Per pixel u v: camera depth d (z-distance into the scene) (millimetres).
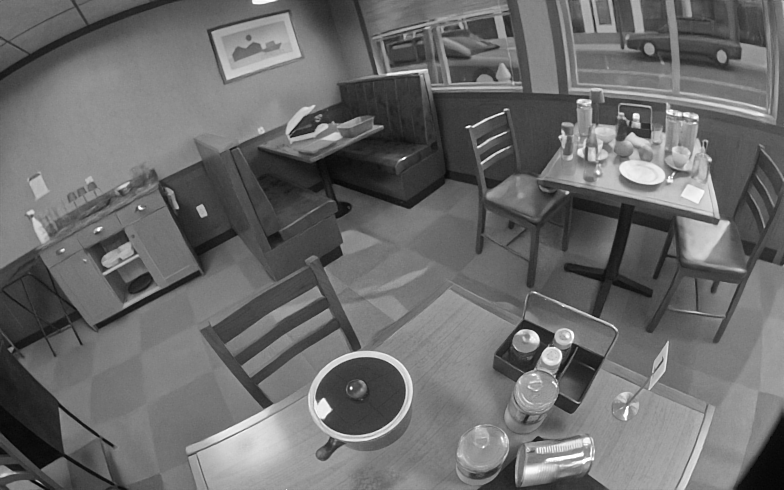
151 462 881
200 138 2325
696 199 511
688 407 153
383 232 2340
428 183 2596
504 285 1473
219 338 689
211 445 438
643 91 1127
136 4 1996
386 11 2515
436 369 512
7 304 1645
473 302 637
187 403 1246
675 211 550
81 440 926
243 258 2541
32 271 1831
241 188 1709
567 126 985
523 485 217
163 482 782
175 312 2029
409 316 665
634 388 269
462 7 1918
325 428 379
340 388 441
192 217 2701
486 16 1773
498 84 2038
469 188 2539
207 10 2408
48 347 1743
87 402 1215
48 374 1424
